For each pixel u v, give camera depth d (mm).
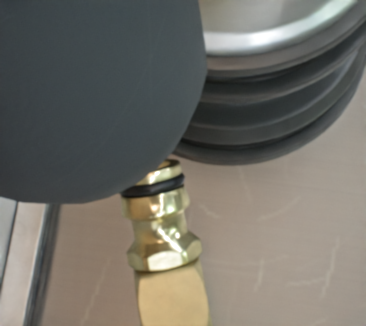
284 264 268
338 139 280
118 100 52
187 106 58
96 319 265
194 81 58
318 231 271
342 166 277
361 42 234
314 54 216
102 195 60
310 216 272
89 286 269
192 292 212
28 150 53
